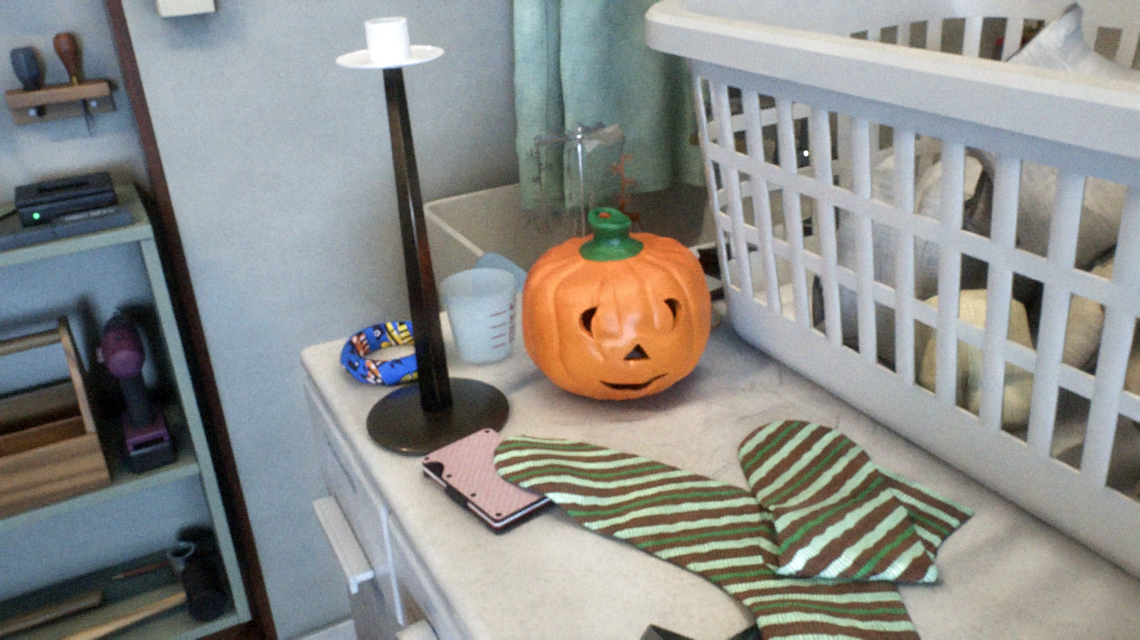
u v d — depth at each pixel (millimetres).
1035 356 501
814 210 833
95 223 1240
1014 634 474
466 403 689
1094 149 426
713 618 495
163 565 1650
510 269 1213
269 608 1716
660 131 1482
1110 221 557
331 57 1423
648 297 644
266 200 1454
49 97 1325
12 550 1578
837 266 622
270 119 1414
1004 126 436
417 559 591
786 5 771
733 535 549
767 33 571
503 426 679
